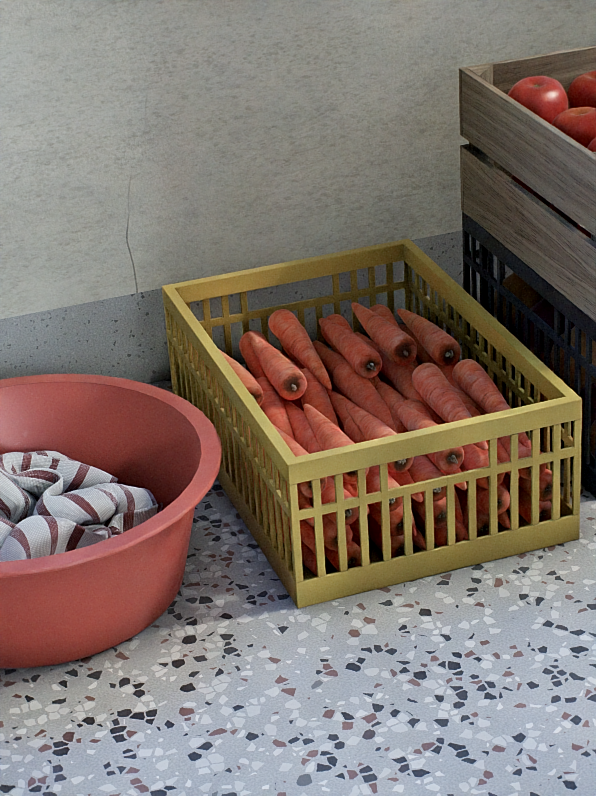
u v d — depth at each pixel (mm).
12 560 1635
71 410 1879
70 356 2115
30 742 1573
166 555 1676
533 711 1571
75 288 2080
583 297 1799
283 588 1762
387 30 2071
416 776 1503
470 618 1699
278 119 2074
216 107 2042
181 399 1821
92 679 1649
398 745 1540
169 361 2068
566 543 1804
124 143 2024
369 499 1702
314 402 1911
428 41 2094
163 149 2042
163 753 1549
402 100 2116
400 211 2179
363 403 1916
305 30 2038
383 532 1724
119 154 2027
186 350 1985
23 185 2005
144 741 1565
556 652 1644
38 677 1656
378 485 1746
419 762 1519
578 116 1842
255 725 1576
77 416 1879
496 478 1741
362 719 1574
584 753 1517
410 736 1550
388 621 1703
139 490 1767
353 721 1573
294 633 1694
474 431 1708
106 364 2135
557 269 1844
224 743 1556
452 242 2222
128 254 2084
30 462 1809
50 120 1984
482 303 2064
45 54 1950
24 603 1606
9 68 1943
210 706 1603
